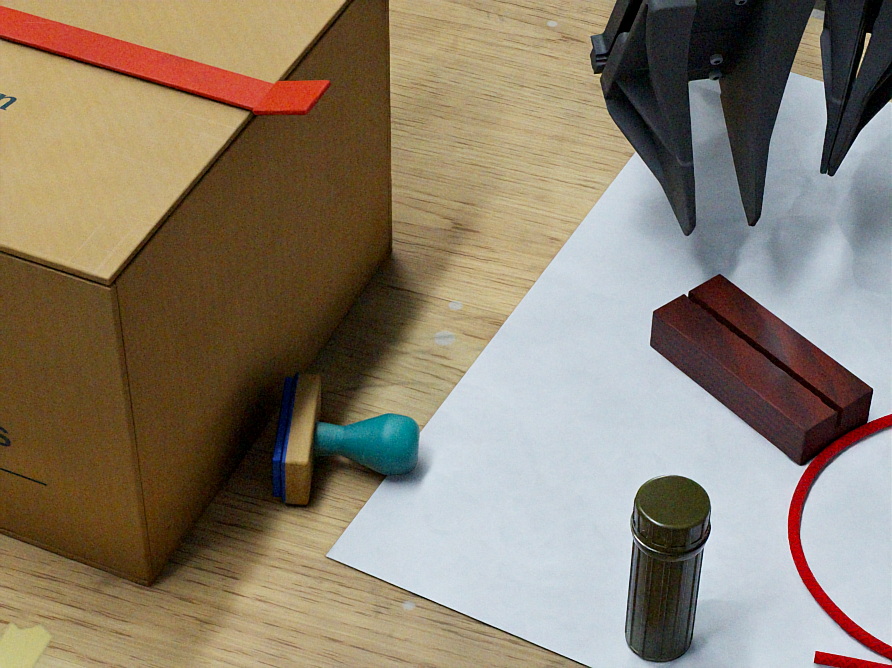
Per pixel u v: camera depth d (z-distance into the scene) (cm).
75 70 92.1
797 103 119.3
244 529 97.1
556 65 121.9
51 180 86.9
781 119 118.3
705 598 94.2
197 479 96.0
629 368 104.4
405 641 92.6
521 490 98.7
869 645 92.0
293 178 96.1
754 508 98.0
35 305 85.6
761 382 100.5
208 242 89.9
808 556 95.9
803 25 100.8
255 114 89.7
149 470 91.0
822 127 117.8
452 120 118.3
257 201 93.2
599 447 100.6
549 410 102.3
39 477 92.8
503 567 95.4
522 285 108.8
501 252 110.5
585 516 97.6
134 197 86.1
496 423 101.7
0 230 84.7
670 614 89.7
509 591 94.4
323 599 94.2
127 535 92.8
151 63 91.9
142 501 91.3
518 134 117.4
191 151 88.2
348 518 97.6
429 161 115.8
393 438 97.5
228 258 92.2
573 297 108.0
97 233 84.6
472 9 125.7
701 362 102.5
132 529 92.4
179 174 87.2
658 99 101.5
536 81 120.8
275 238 96.2
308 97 89.1
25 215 85.3
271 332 98.9
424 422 101.9
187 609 93.8
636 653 91.9
